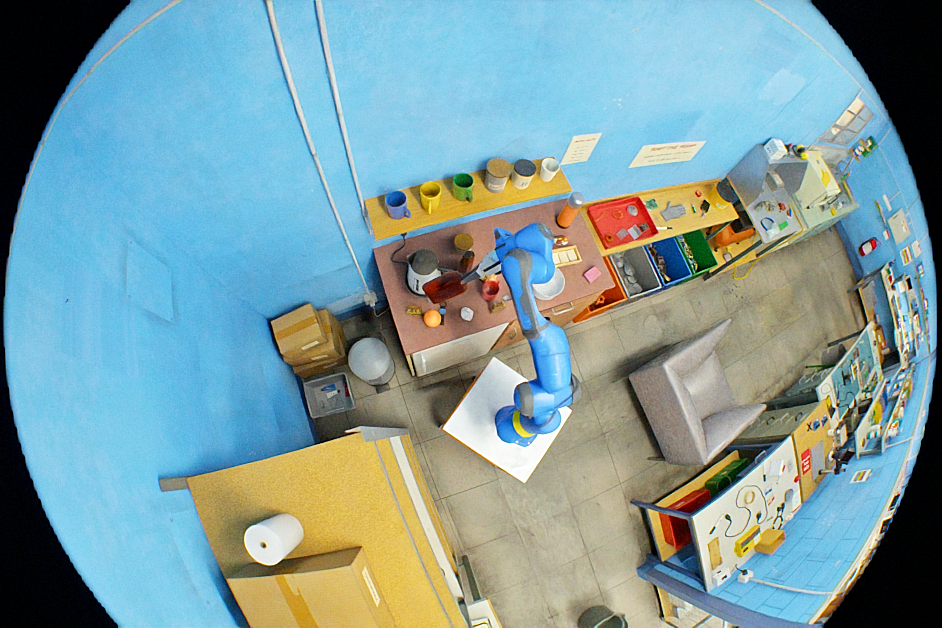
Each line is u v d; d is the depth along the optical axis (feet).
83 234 1.888
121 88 1.567
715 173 7.617
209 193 3.401
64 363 1.475
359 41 2.524
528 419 4.226
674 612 6.977
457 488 8.025
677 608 6.853
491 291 6.120
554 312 6.890
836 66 3.168
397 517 2.876
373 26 2.421
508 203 4.984
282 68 2.454
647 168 6.513
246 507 2.731
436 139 4.182
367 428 2.910
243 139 2.986
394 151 4.129
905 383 4.765
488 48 3.050
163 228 3.449
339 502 2.858
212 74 2.121
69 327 1.613
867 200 9.401
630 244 7.226
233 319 5.319
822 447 6.064
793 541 4.748
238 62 2.161
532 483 8.194
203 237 4.008
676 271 9.335
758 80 4.122
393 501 2.910
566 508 8.090
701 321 9.703
